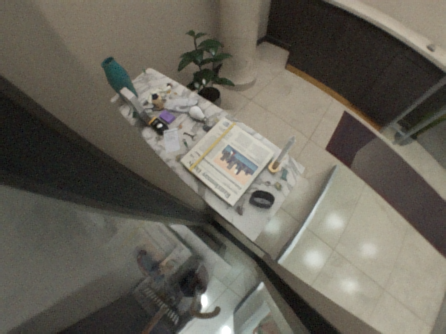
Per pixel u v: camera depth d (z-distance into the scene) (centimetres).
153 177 25.2
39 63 5.9
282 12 173.9
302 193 143.4
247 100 183.5
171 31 114.4
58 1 45.7
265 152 69.8
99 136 13.1
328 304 26.7
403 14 87.5
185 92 89.0
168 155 75.0
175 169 72.4
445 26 68.4
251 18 111.9
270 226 134.6
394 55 97.0
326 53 146.6
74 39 64.6
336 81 163.8
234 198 63.4
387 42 94.2
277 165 63.7
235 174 66.8
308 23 133.0
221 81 141.9
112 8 69.1
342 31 116.2
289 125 169.8
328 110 177.2
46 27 5.2
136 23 88.1
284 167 71.0
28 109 5.4
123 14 76.9
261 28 204.2
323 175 148.6
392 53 97.3
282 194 66.8
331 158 154.7
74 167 9.7
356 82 145.5
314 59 162.8
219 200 66.9
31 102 6.2
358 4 99.6
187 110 82.5
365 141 160.2
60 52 6.6
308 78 190.3
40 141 6.6
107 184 13.7
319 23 125.4
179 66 111.2
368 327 15.5
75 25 59.9
